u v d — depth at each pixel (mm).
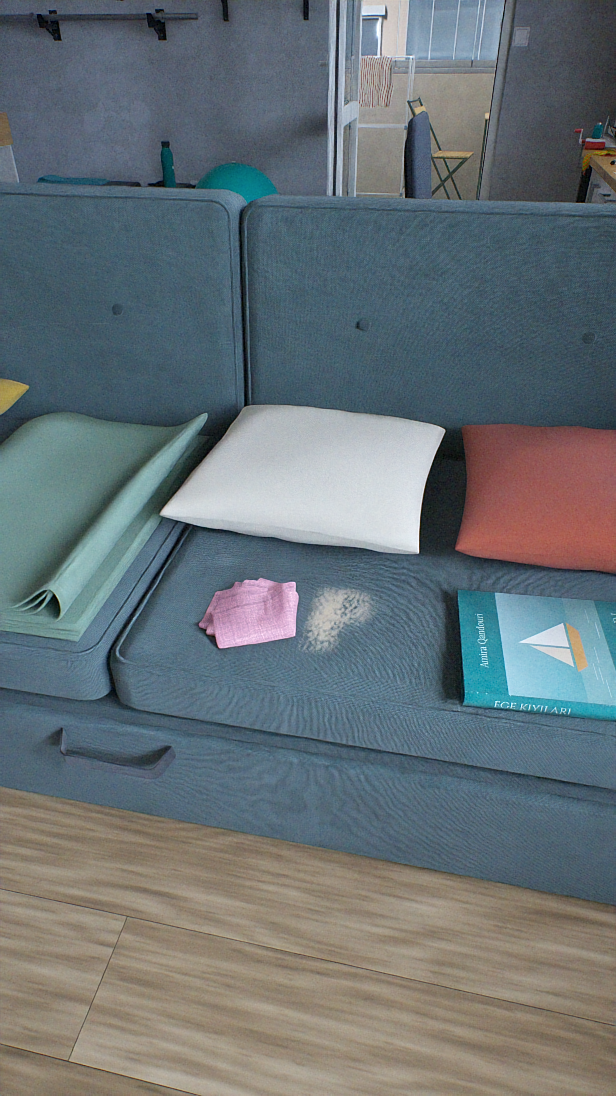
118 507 1073
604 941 1043
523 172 3992
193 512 1091
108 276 1400
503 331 1304
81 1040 943
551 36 3619
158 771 1011
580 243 1204
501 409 1378
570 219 1198
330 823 1059
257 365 1440
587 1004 975
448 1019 960
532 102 3795
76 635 952
